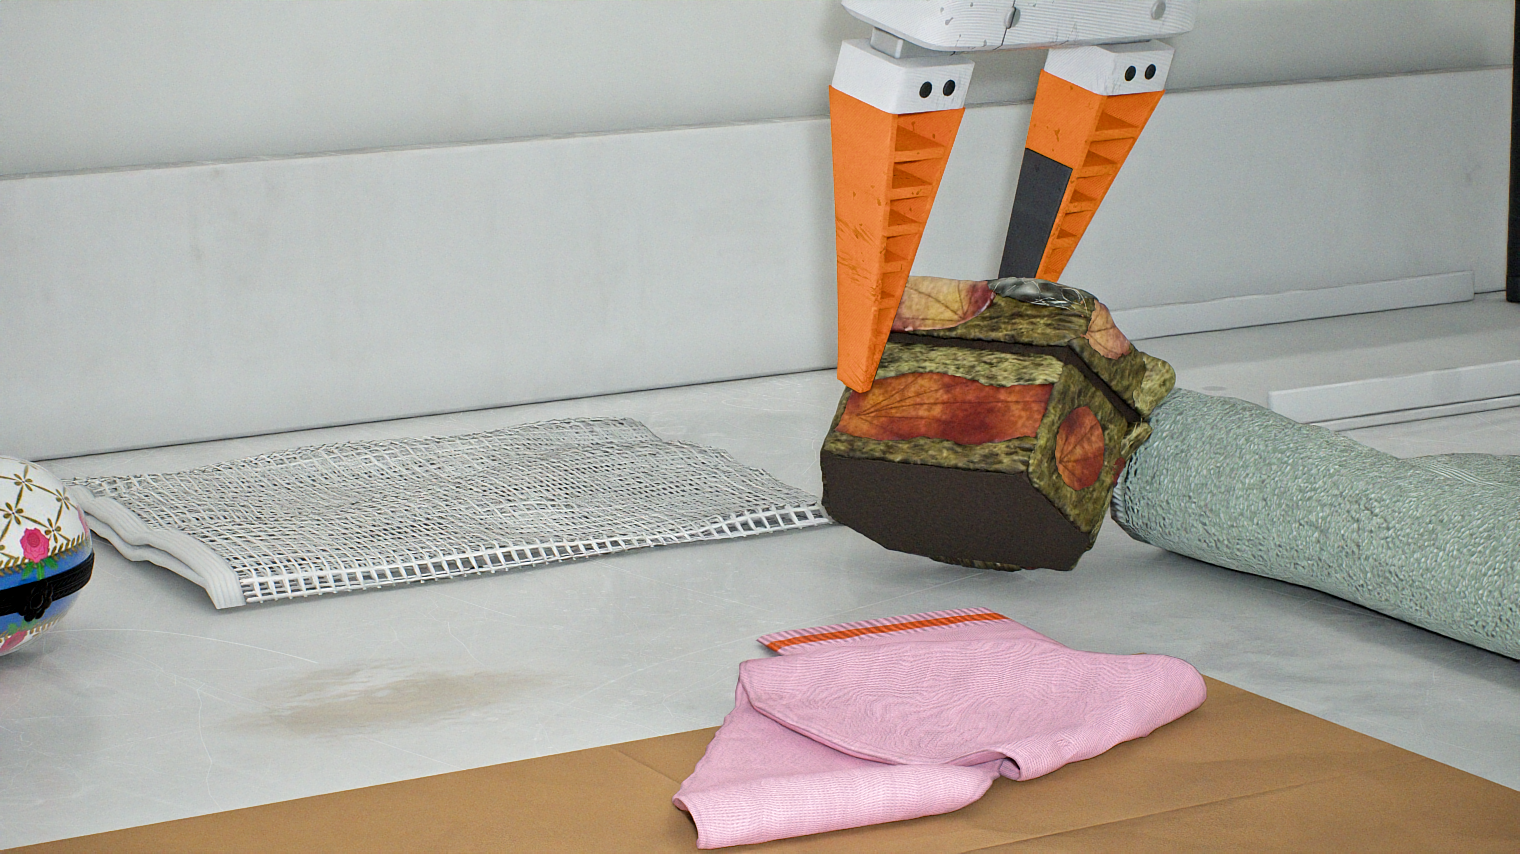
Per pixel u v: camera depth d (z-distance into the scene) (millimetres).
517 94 1165
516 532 959
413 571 932
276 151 1124
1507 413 1132
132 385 1094
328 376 1127
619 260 1175
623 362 1182
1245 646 845
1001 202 1250
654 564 937
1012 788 730
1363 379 1108
